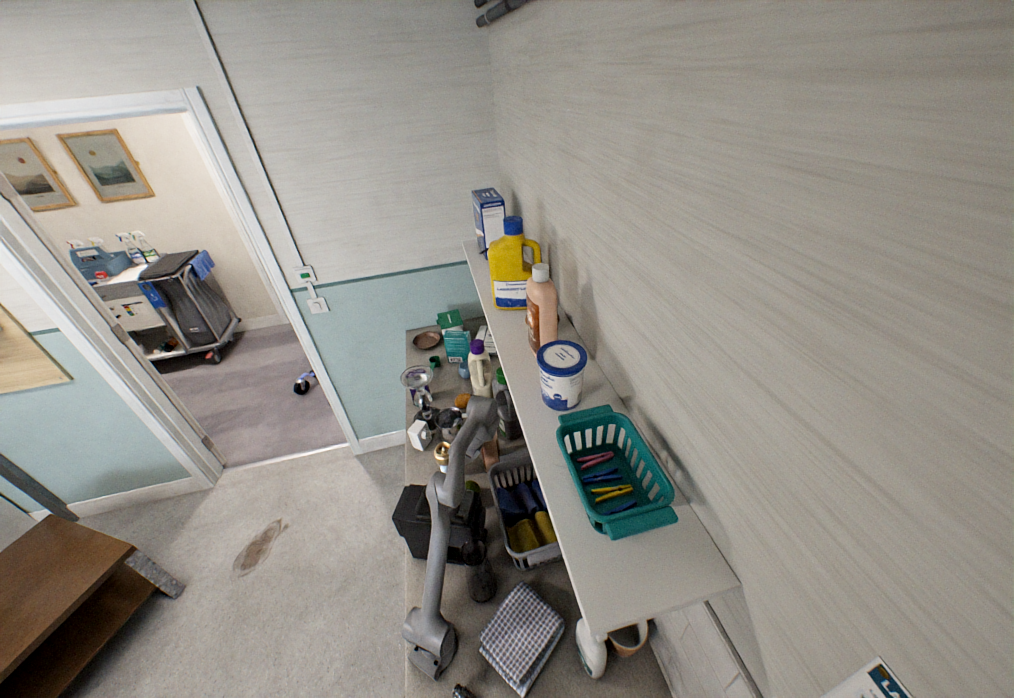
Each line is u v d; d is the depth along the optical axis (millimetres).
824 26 318
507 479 1284
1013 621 269
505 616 963
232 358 3607
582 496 607
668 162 553
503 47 1329
